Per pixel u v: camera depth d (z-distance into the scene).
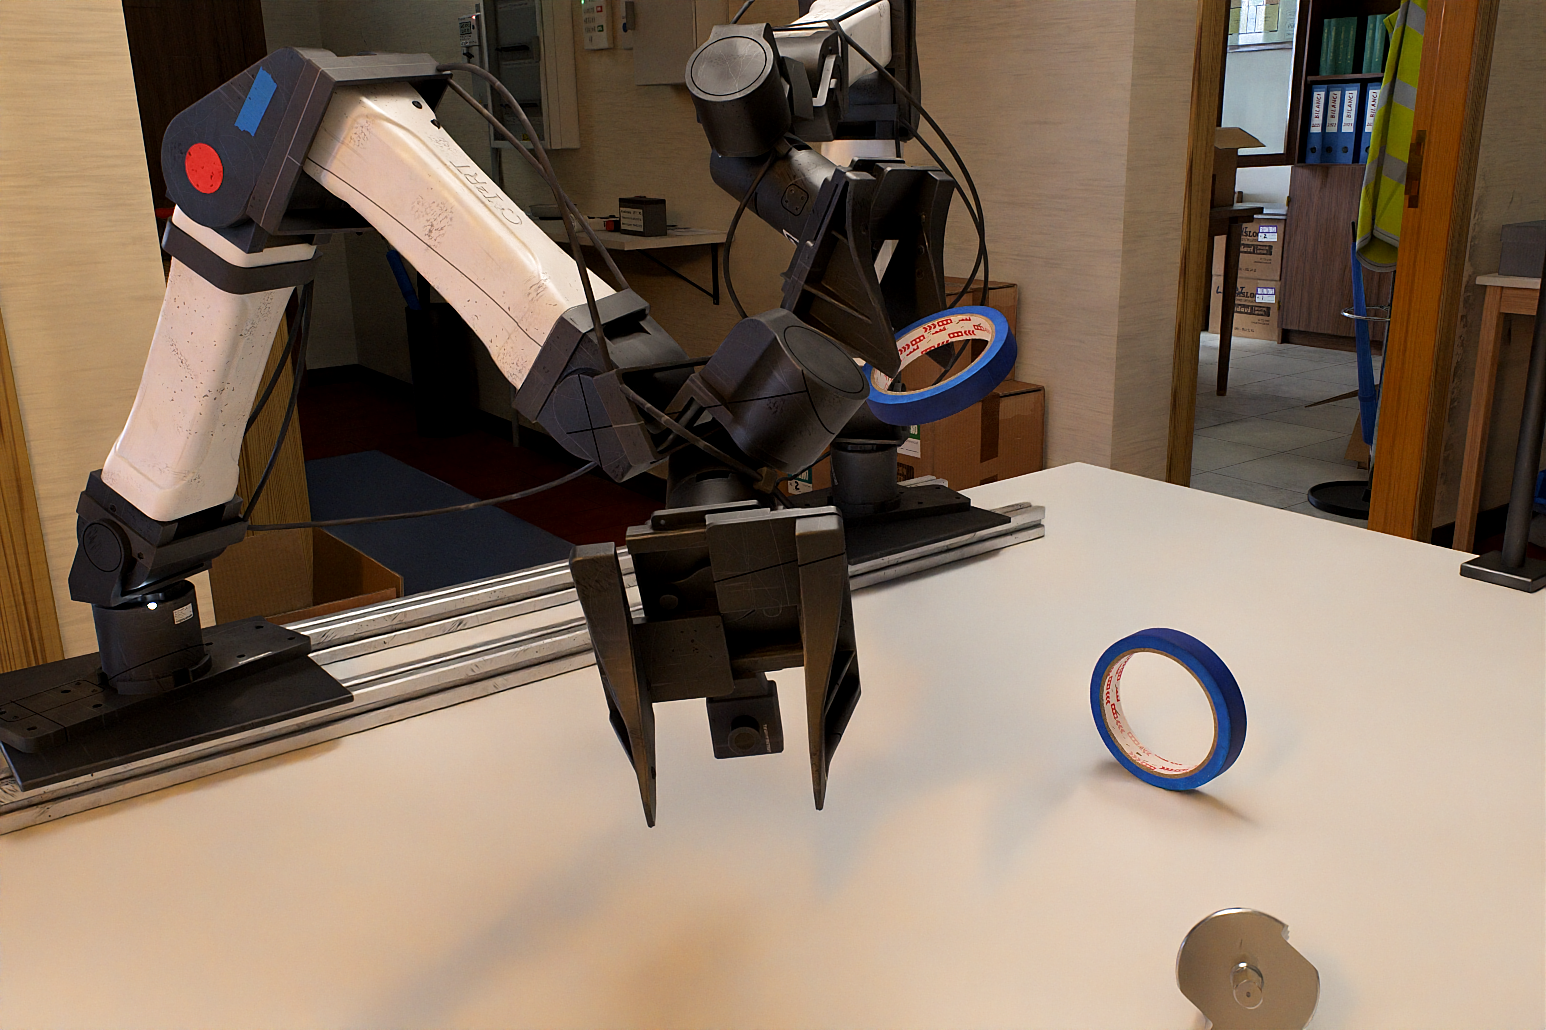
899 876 0.745
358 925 0.711
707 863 0.762
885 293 0.907
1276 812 0.805
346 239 6.055
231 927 0.713
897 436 1.238
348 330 6.177
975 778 0.852
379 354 5.985
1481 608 1.121
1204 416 5.177
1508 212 3.380
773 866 0.757
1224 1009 0.606
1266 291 6.759
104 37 1.517
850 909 0.715
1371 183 3.616
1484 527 3.643
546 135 4.125
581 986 0.657
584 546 0.596
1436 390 3.344
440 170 0.707
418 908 0.725
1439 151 3.217
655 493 4.187
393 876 0.756
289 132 0.702
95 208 1.547
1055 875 0.743
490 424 5.116
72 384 1.572
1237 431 4.928
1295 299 6.560
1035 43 2.661
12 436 1.537
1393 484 3.458
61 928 0.717
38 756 0.830
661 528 0.610
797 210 0.869
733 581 0.614
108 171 1.547
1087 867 0.750
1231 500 1.440
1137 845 0.772
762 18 3.345
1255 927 0.605
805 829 0.795
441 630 1.106
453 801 0.837
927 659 1.038
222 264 0.760
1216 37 2.588
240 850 0.788
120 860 0.781
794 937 0.692
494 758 0.892
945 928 0.697
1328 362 6.193
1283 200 6.972
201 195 0.739
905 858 0.762
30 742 0.833
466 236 0.703
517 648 0.997
